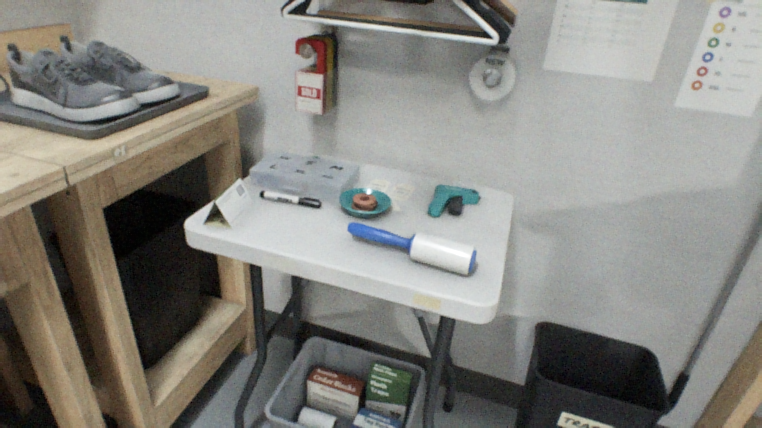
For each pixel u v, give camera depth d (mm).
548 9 937
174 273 1200
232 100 1080
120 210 1234
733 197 982
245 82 1240
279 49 1166
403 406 1310
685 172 991
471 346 1400
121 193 872
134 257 1038
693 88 916
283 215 930
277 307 1599
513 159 1100
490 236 912
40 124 806
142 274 1080
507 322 1318
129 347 983
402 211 977
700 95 918
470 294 749
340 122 1203
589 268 1163
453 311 751
